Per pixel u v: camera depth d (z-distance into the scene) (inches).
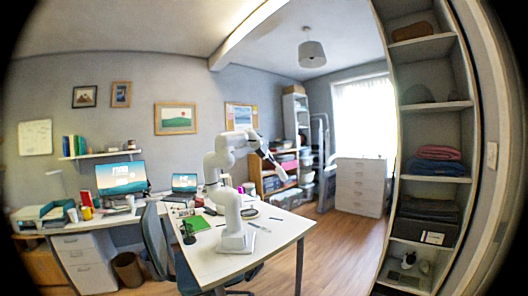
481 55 7.25
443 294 10.08
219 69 79.35
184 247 27.46
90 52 39.60
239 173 91.65
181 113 70.35
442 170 16.70
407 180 27.94
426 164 19.13
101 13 25.62
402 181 28.91
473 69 10.42
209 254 25.99
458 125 18.12
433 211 17.48
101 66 44.43
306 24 53.51
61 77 32.06
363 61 83.52
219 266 22.79
